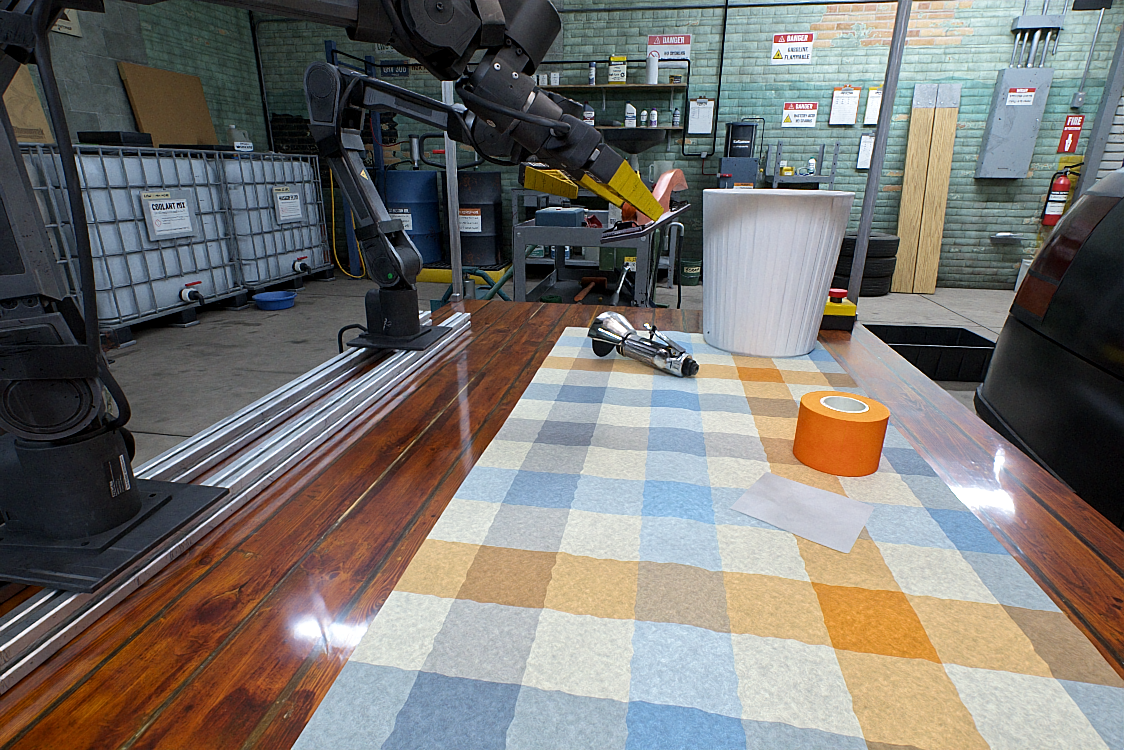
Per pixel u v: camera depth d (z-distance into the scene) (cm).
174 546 48.8
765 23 518.7
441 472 63.5
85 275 38.7
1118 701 36.3
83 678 37.6
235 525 53.8
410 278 99.4
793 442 70.7
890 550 50.6
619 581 46.0
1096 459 77.8
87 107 431.7
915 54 507.3
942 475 64.0
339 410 73.0
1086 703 36.1
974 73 504.3
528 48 53.4
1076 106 495.6
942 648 40.2
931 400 85.2
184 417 255.4
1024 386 98.5
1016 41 487.3
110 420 45.4
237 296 443.9
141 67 467.7
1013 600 44.8
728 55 531.6
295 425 67.5
